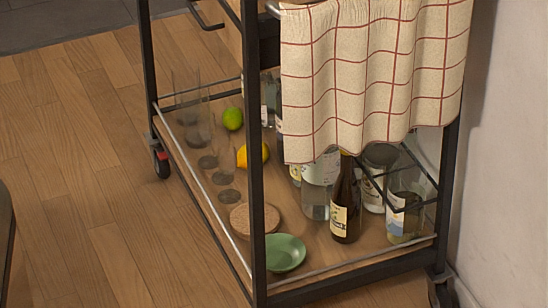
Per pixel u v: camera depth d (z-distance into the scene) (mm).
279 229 2427
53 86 3101
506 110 2092
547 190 2029
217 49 3215
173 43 3241
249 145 2015
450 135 2187
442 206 2296
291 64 1843
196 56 3192
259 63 1916
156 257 2613
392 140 2010
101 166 2852
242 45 1902
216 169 2573
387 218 2358
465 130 2266
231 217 2430
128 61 3180
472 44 2147
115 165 2854
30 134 2950
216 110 2731
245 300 2511
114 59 3189
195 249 2631
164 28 3298
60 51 3223
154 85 2672
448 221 2329
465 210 2358
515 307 2259
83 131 2955
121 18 3341
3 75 3143
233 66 3154
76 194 2776
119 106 3030
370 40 1872
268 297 2283
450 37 1927
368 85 1926
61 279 2565
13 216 2068
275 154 2608
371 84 1935
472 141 2250
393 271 2356
